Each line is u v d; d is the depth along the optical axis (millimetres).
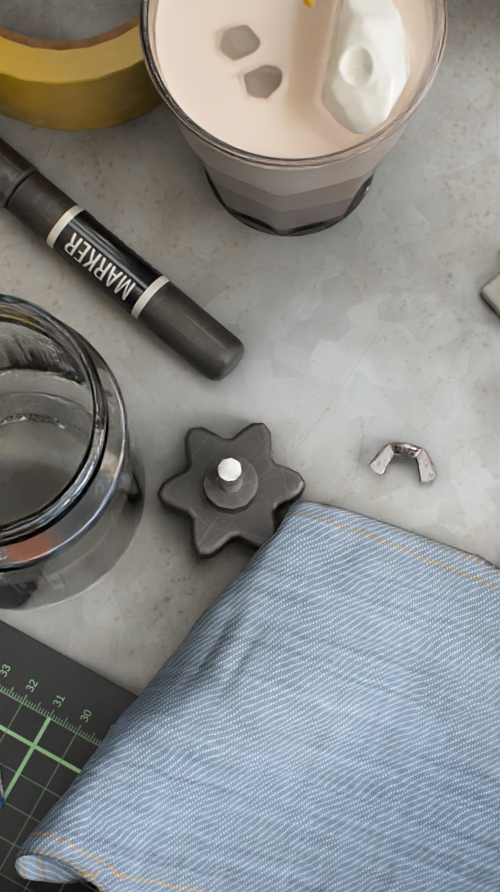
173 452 776
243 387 780
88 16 805
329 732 742
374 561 752
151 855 726
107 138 797
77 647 765
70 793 718
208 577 768
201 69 681
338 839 743
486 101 797
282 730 736
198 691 732
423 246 788
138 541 771
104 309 786
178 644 764
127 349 783
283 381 780
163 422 778
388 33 662
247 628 741
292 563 747
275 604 743
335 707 741
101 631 766
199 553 758
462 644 751
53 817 716
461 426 776
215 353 766
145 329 784
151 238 790
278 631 741
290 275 787
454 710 750
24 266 789
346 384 780
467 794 750
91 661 764
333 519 754
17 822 751
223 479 729
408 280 786
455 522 771
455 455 775
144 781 722
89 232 774
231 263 788
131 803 721
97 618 766
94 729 756
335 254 788
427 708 749
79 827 714
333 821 744
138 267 772
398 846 745
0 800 751
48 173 795
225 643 740
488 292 778
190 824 730
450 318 783
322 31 678
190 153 795
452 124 796
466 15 803
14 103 779
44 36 804
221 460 752
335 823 744
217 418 778
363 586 748
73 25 804
